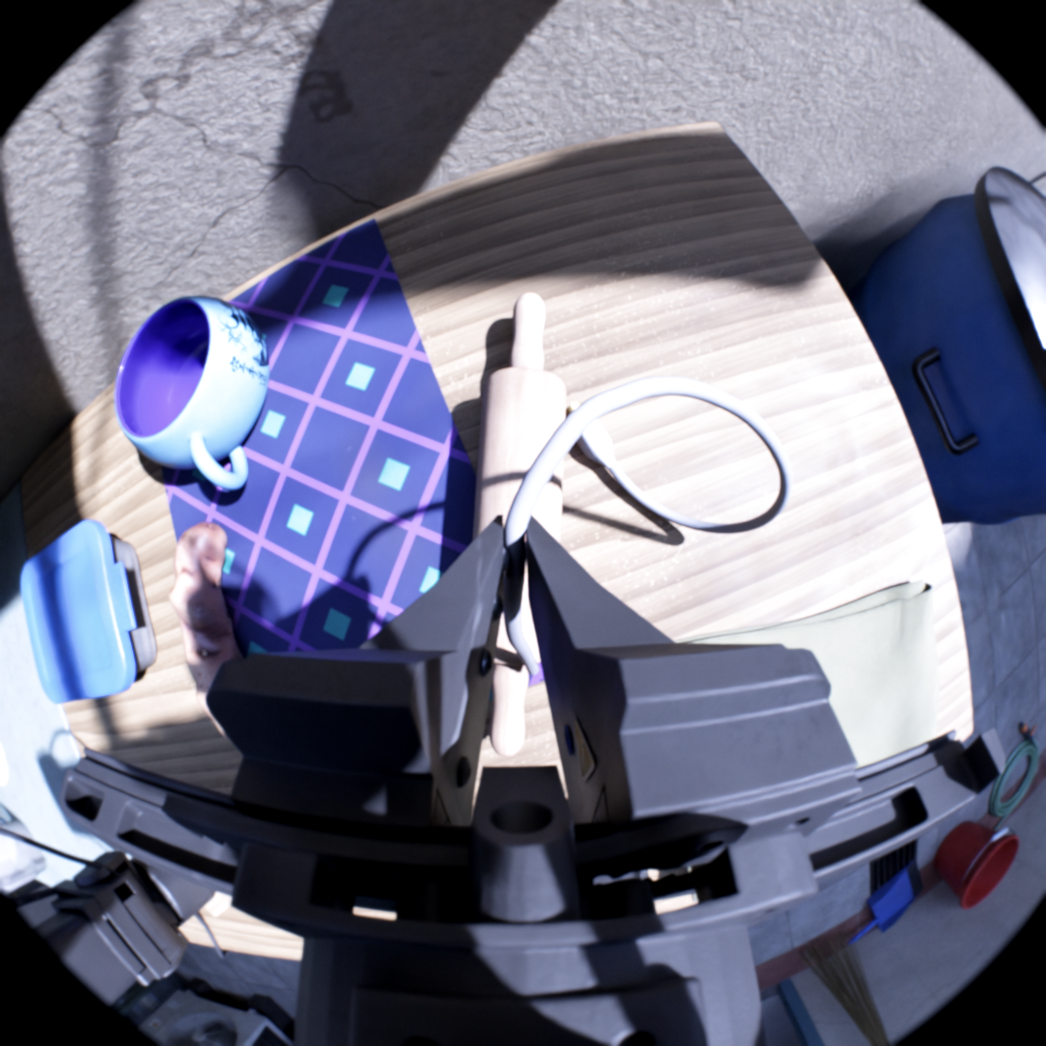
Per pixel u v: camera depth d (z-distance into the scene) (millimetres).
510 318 265
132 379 230
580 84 226
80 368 261
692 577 247
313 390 268
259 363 241
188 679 264
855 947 762
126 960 97
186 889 195
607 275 263
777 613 242
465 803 82
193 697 263
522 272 267
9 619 289
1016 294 245
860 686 227
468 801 85
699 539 248
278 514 264
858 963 698
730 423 252
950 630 229
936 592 233
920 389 408
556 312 264
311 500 263
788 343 252
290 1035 873
